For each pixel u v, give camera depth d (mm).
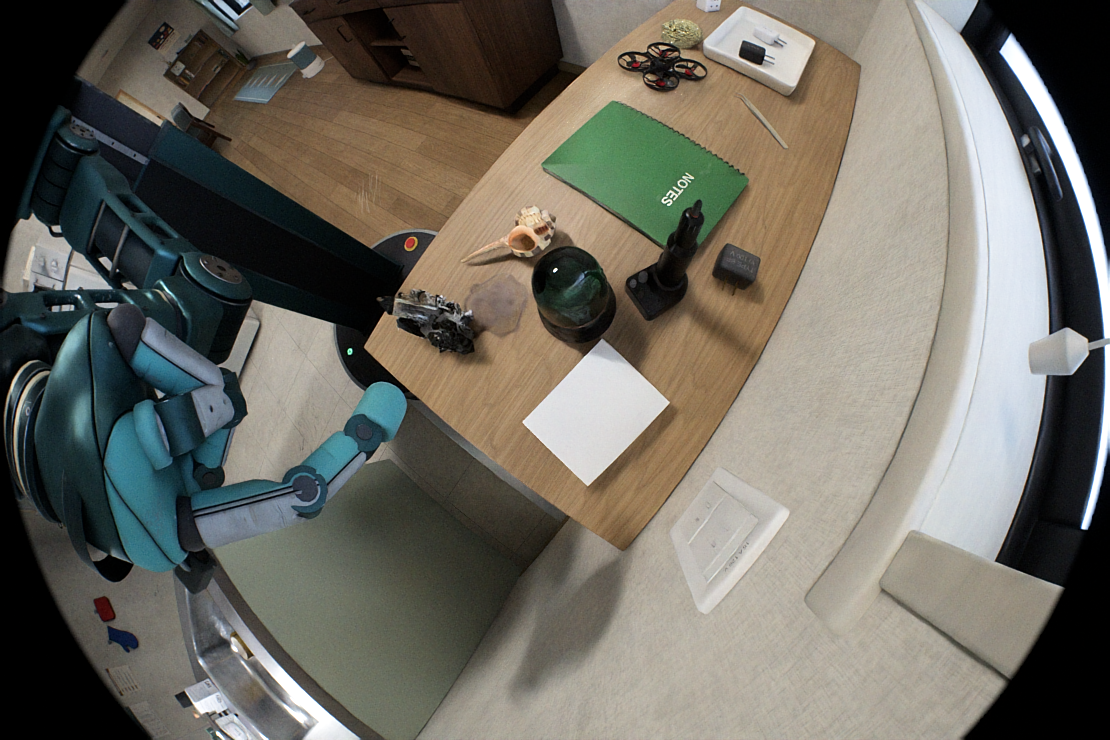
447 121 1333
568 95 408
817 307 247
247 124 1858
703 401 337
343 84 1578
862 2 251
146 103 1167
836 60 345
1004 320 52
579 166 377
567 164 380
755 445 227
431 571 782
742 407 303
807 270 318
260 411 1336
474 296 391
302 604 425
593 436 326
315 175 1459
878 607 53
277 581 426
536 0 813
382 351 404
